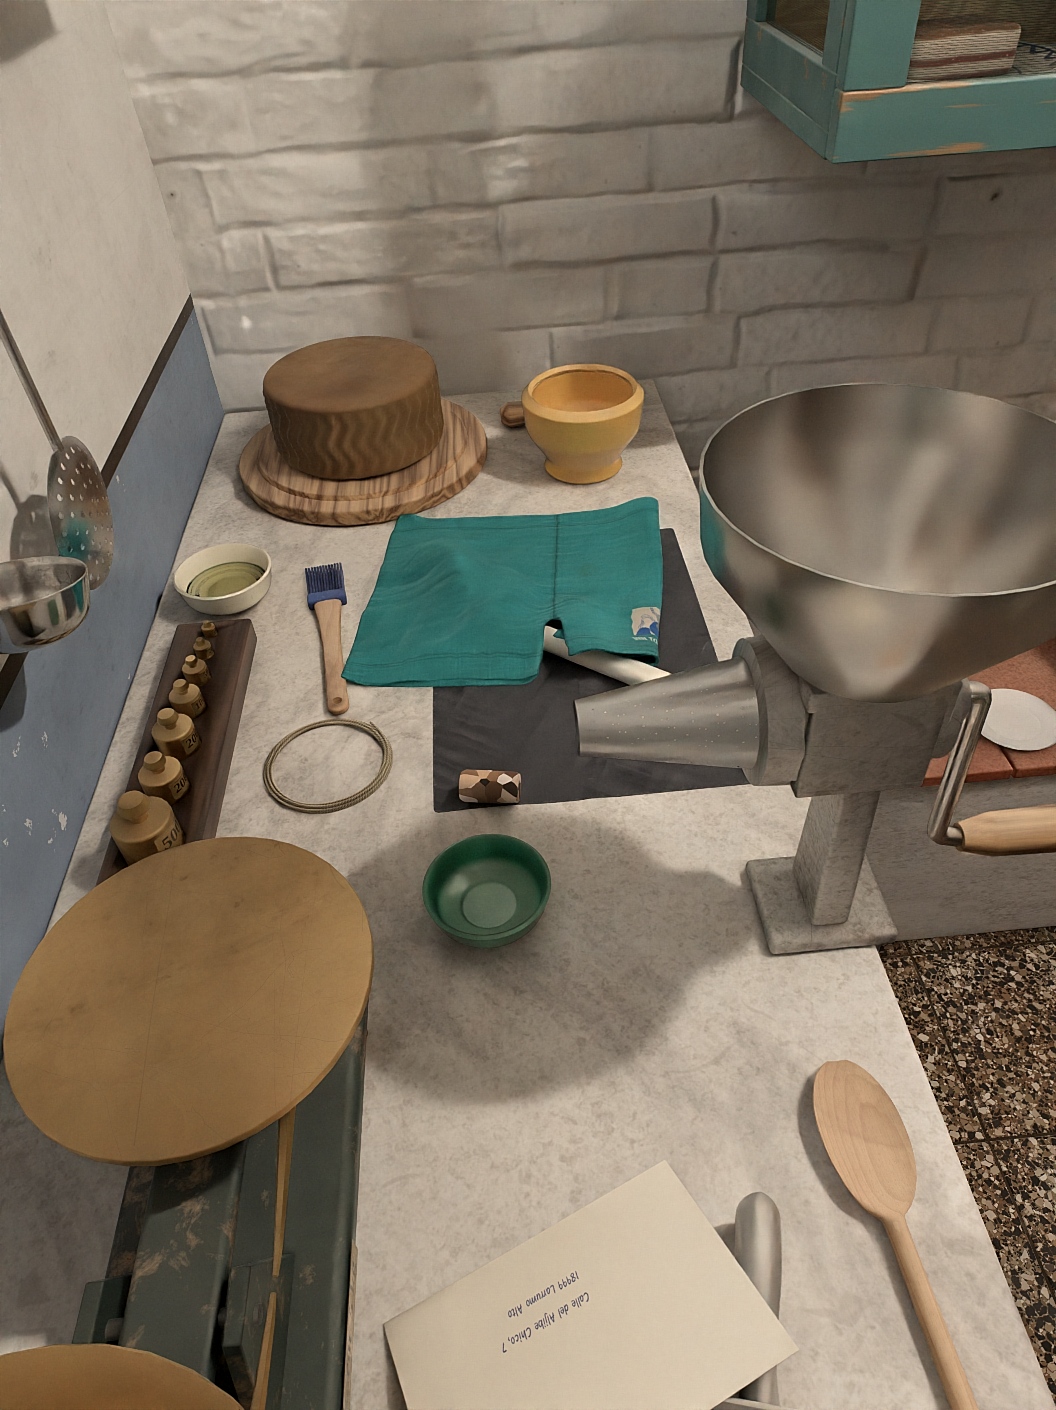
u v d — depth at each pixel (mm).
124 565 860
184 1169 440
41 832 671
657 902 651
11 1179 537
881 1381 450
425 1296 484
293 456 1033
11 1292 495
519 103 1025
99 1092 419
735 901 648
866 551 508
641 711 490
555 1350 444
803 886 625
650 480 1055
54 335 760
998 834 589
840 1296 476
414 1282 489
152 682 844
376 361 1045
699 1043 576
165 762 691
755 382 1266
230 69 983
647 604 872
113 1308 405
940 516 493
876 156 790
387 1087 565
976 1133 1374
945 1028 1492
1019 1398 442
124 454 883
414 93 1012
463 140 1049
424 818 715
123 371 899
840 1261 487
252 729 794
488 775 708
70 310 794
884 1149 521
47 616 557
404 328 1182
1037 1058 1450
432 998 606
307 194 1071
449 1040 585
